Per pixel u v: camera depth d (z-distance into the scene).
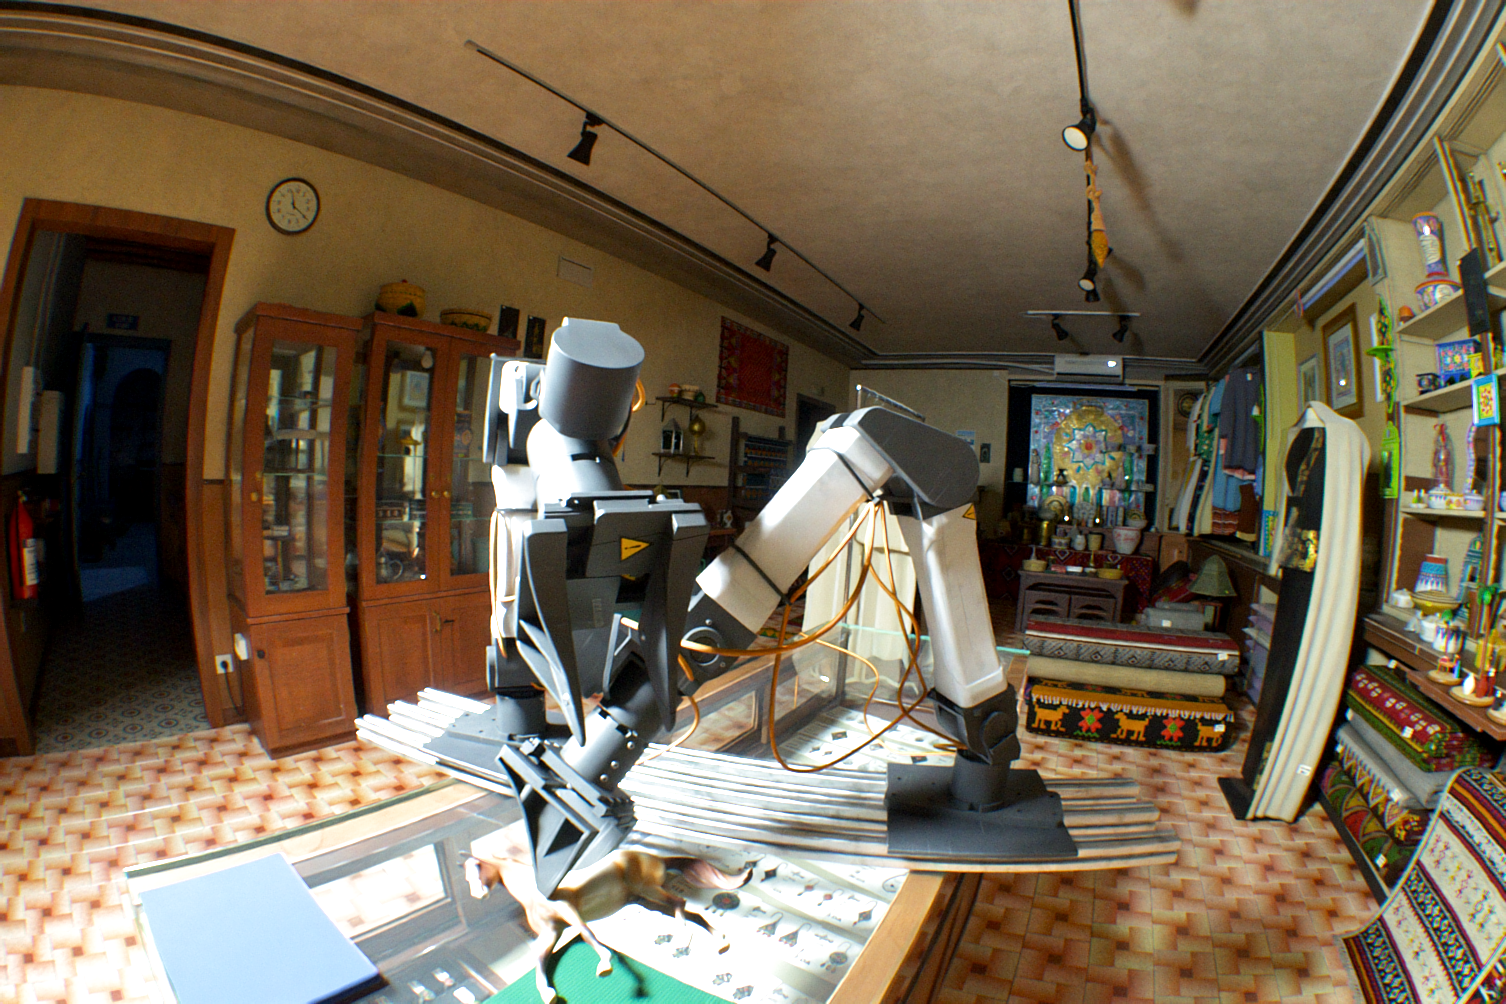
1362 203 1.609
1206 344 4.805
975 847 0.495
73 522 2.181
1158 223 2.721
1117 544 5.552
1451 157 0.830
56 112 0.704
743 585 0.473
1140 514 6.170
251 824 1.284
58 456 1.828
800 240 3.861
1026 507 6.491
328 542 1.952
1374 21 0.676
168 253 2.852
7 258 0.734
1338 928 0.849
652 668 0.342
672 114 2.330
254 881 0.314
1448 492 1.191
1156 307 4.125
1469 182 0.835
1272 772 1.542
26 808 0.641
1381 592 1.604
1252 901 1.147
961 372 7.017
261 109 1.520
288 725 1.763
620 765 0.448
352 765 1.863
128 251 2.512
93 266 2.439
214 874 0.296
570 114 2.287
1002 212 3.048
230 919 0.257
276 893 0.313
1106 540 5.940
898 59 1.823
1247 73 1.288
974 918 1.381
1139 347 5.424
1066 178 2.505
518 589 0.302
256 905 0.288
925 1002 0.828
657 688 0.334
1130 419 6.230
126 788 1.103
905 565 2.745
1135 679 2.540
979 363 6.740
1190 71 1.423
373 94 1.839
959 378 7.032
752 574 0.477
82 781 0.974
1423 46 0.593
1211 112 1.608
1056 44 1.537
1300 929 0.930
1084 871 1.538
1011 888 1.507
